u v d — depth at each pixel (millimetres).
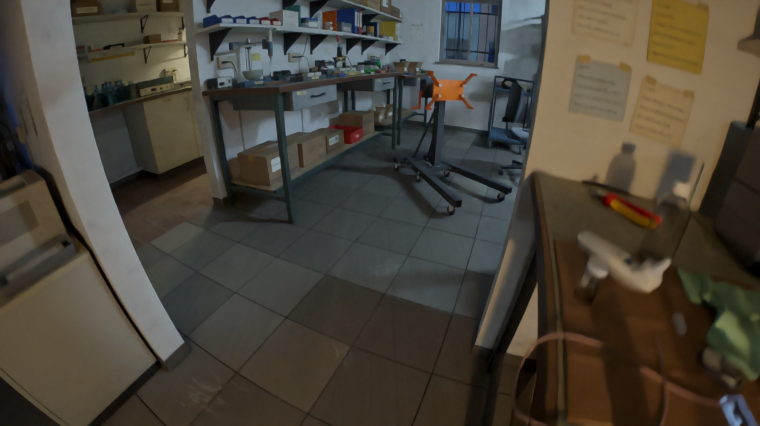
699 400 165
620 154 589
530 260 753
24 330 443
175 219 1966
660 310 277
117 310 741
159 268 1466
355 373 1023
